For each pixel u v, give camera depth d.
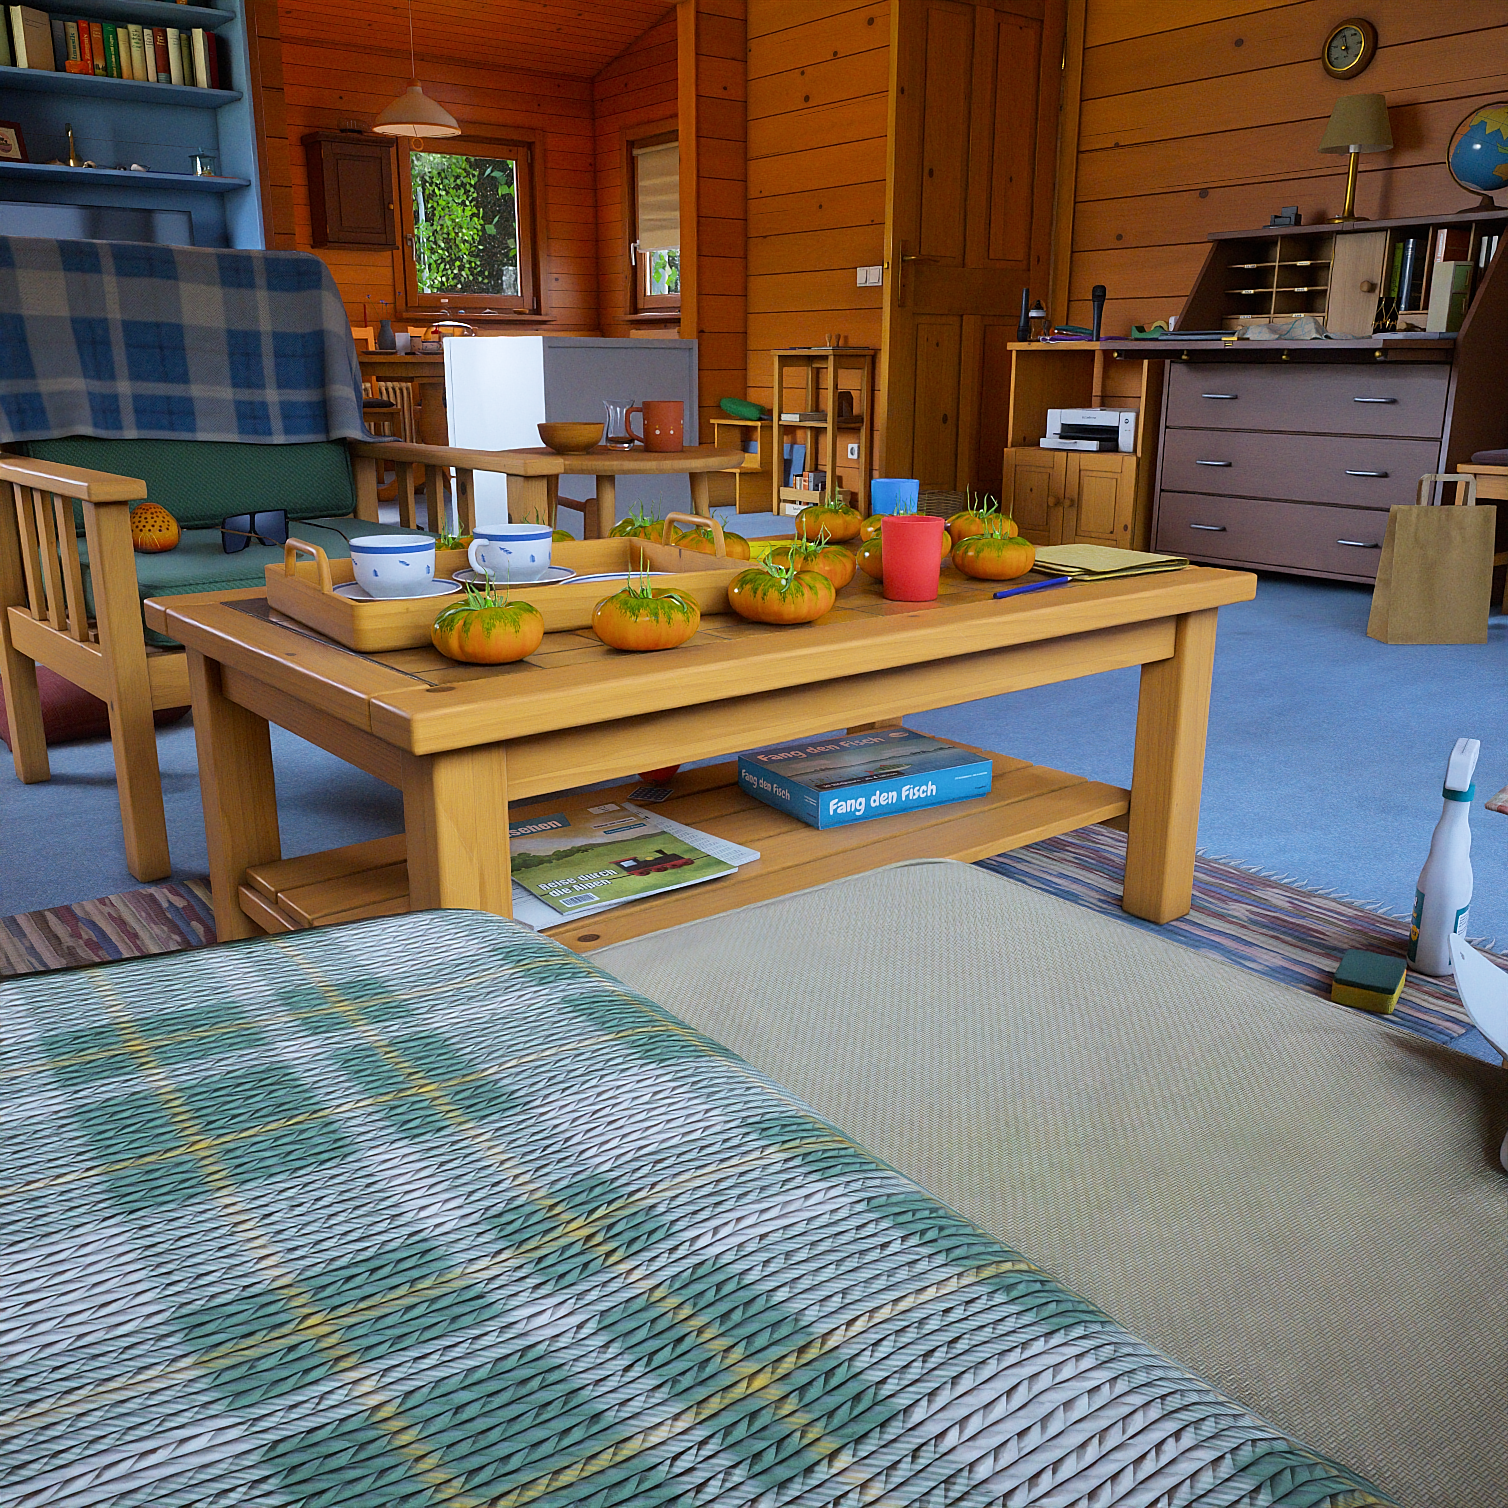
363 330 7.877
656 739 1.228
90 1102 0.420
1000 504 5.400
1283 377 4.128
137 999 0.490
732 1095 0.441
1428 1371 0.405
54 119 4.831
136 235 4.919
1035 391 4.994
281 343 2.512
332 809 2.267
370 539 1.444
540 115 9.102
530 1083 0.444
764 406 6.815
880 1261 0.353
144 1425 0.292
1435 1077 0.578
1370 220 4.028
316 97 8.238
